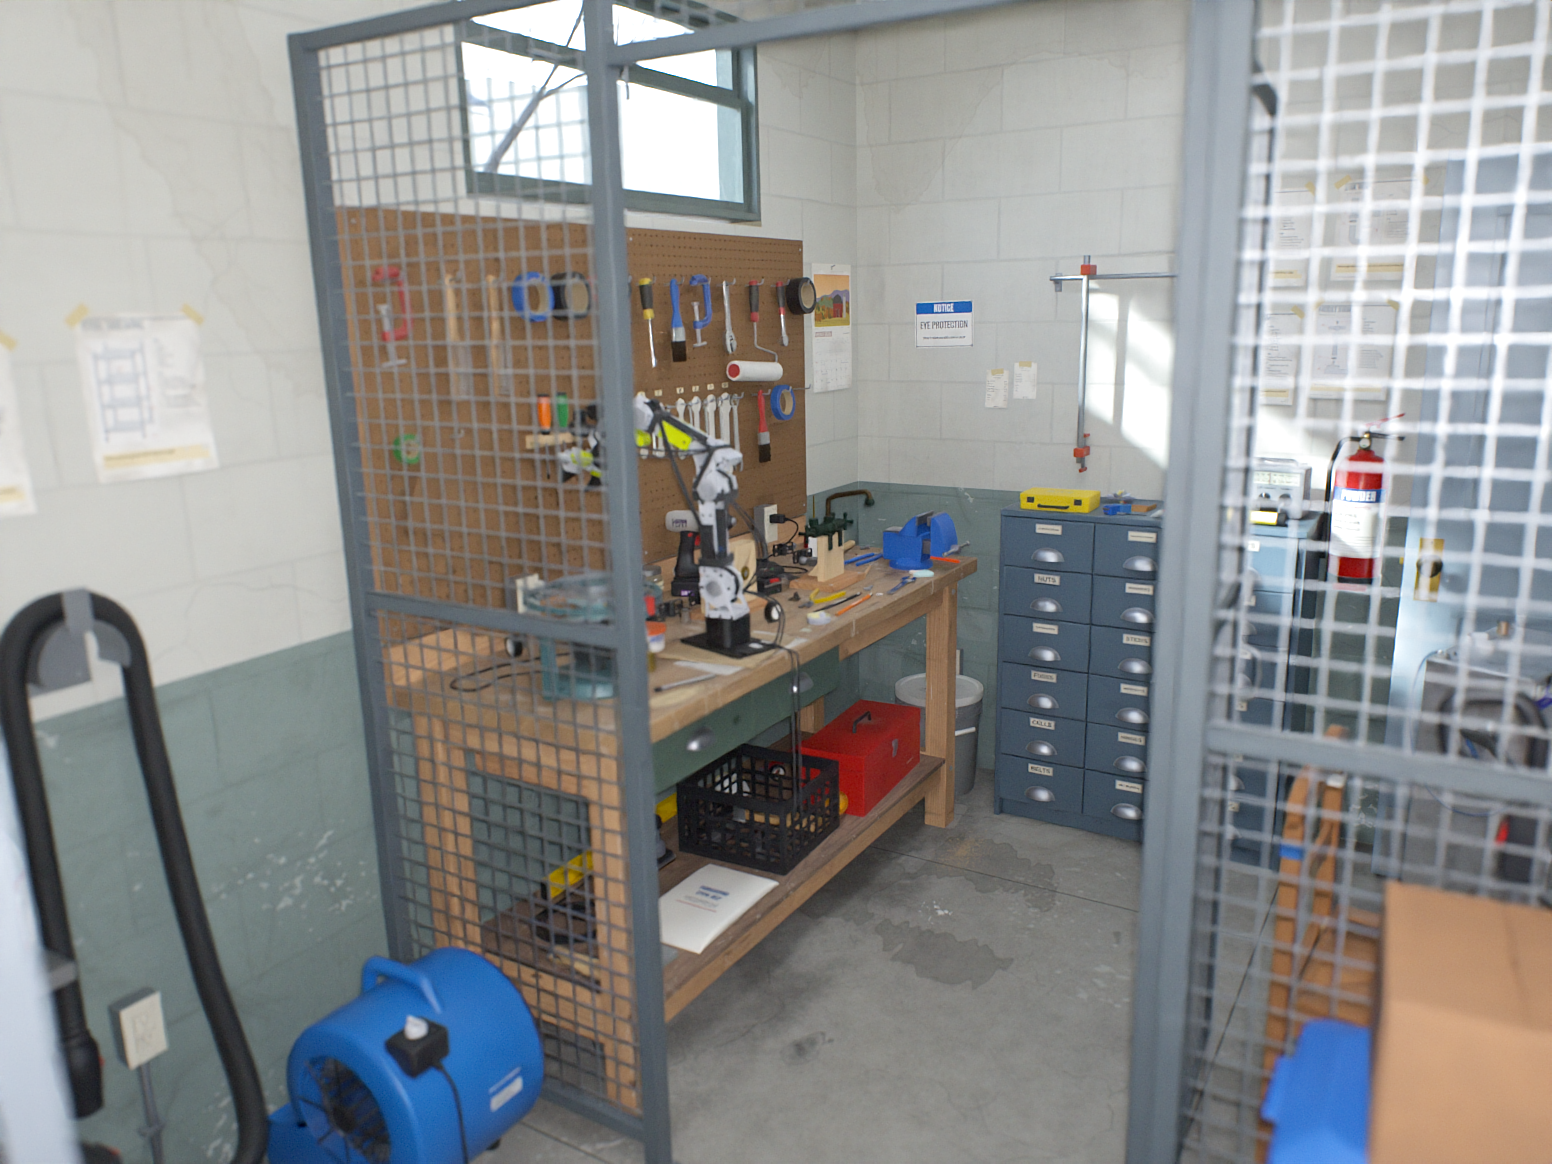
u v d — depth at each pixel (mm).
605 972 2387
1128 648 3527
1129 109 3559
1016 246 3828
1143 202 3594
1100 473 3842
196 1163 2225
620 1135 2418
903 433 4183
